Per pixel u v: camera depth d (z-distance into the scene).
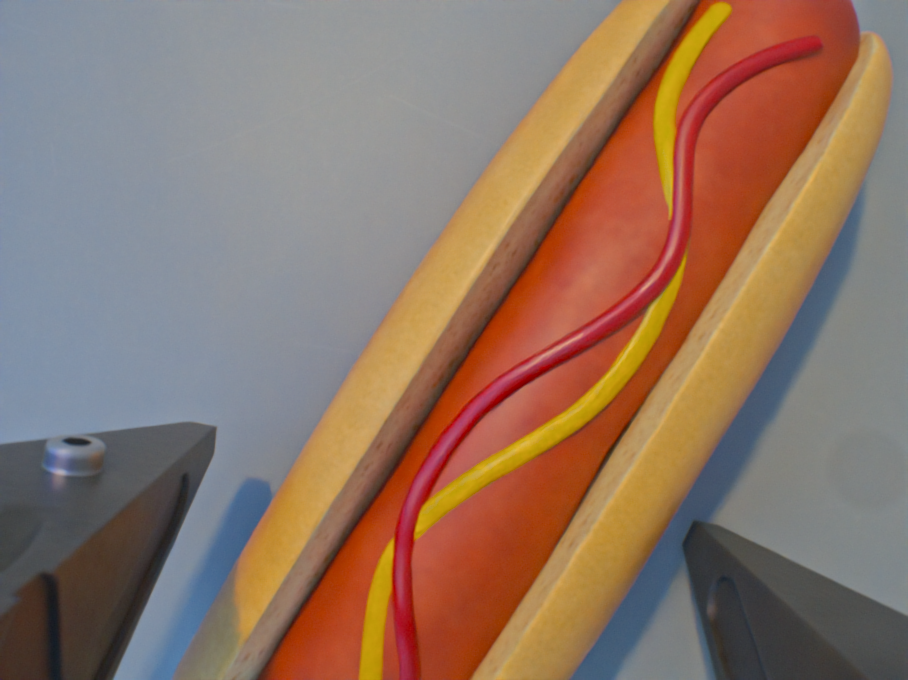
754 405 0.119
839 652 0.074
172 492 0.090
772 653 0.085
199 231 0.129
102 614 0.072
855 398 0.119
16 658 0.056
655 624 0.116
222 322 0.126
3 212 0.132
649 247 0.092
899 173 0.123
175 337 0.127
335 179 0.129
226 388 0.125
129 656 0.120
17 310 0.129
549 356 0.090
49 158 0.133
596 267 0.093
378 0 0.133
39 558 0.059
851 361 0.120
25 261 0.130
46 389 0.127
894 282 0.121
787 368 0.120
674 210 0.092
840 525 0.116
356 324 0.125
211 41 0.134
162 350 0.126
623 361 0.091
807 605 0.086
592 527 0.088
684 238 0.091
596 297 0.092
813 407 0.119
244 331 0.126
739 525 0.117
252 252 0.128
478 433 0.091
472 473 0.089
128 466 0.084
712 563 0.104
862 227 0.122
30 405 0.126
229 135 0.131
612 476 0.093
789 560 0.102
